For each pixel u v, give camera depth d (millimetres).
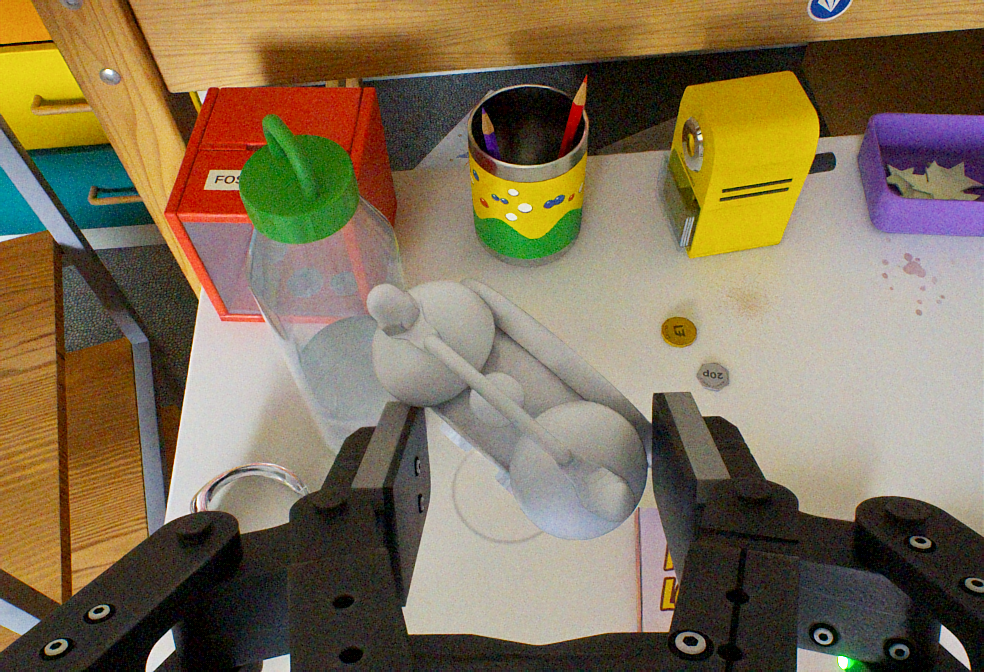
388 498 127
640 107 1701
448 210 609
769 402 508
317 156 344
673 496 136
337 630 86
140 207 1446
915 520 105
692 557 94
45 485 773
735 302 550
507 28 573
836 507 469
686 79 1741
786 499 114
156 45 568
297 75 596
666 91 1724
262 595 115
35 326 876
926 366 516
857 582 107
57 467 783
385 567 96
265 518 483
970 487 472
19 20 1130
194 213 471
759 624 83
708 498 116
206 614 113
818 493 474
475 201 551
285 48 576
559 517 142
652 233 587
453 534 472
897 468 480
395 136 1691
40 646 94
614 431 143
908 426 494
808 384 514
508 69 1786
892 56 1370
